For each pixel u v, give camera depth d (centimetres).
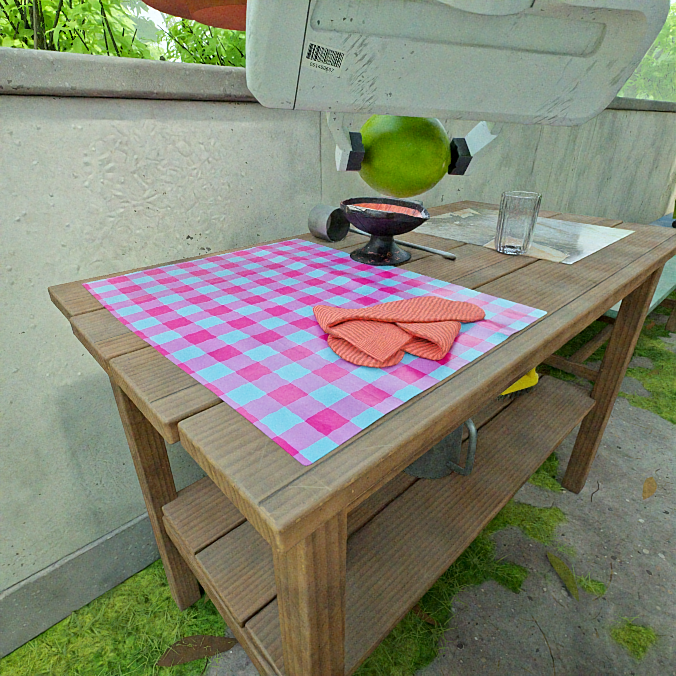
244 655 87.4
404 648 88.5
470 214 109.3
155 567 104.6
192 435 32.9
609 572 103.4
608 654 87.5
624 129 227.9
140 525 98.6
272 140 89.5
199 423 34.2
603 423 112.6
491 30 19.9
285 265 71.1
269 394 37.6
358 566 70.2
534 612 95.0
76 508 87.2
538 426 102.3
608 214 257.9
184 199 81.1
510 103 23.1
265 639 60.3
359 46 19.7
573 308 55.0
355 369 41.2
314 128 95.5
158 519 81.5
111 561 96.5
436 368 41.5
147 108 71.8
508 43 20.5
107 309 54.7
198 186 82.1
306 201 100.8
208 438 32.5
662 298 147.3
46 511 83.2
